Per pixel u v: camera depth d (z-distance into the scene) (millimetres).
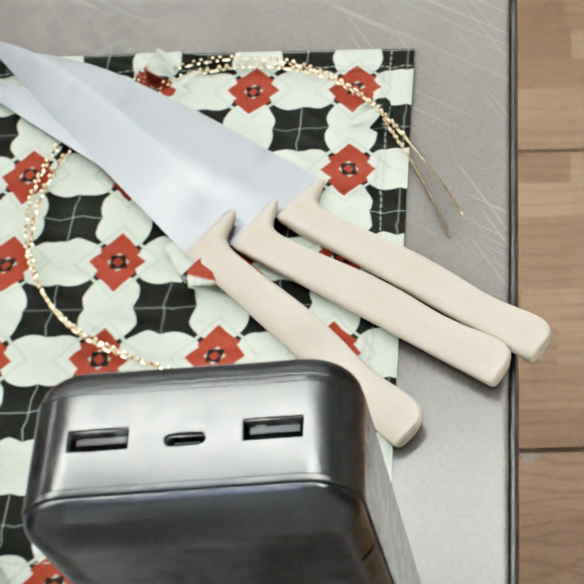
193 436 254
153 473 248
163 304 436
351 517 253
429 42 501
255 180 459
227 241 445
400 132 469
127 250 449
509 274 444
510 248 449
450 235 449
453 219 455
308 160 469
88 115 471
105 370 423
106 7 515
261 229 442
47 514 245
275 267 436
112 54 501
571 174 1667
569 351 1524
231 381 258
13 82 492
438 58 497
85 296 439
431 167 459
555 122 1715
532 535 1400
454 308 425
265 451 250
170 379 259
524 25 1812
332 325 431
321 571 268
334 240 441
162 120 476
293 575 269
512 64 495
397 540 312
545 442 1460
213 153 467
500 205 458
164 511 245
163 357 425
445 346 416
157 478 247
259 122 479
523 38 1798
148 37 506
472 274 442
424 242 450
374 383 408
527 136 1703
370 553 272
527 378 1506
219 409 255
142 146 462
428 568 385
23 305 437
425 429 411
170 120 476
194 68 494
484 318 422
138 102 481
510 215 459
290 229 452
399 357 425
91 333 431
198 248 439
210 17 511
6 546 391
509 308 425
